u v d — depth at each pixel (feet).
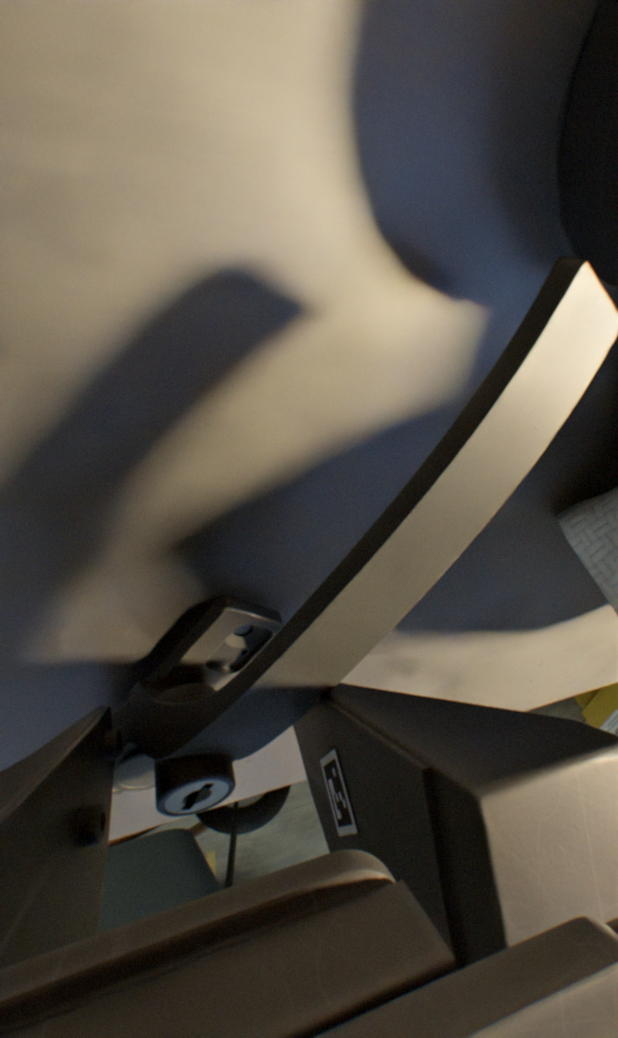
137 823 0.525
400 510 0.218
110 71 0.174
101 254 0.205
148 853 4.173
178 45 0.176
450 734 0.190
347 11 0.186
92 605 0.319
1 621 0.302
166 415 0.258
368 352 0.277
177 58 0.178
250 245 0.223
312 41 0.188
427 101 0.213
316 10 0.183
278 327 0.250
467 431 0.205
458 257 0.261
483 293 0.279
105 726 0.319
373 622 0.251
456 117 0.220
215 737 0.280
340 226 0.231
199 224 0.211
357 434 0.309
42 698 0.356
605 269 0.272
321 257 0.237
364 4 0.187
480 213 0.250
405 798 0.181
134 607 0.333
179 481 0.286
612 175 0.222
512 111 0.227
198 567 0.331
